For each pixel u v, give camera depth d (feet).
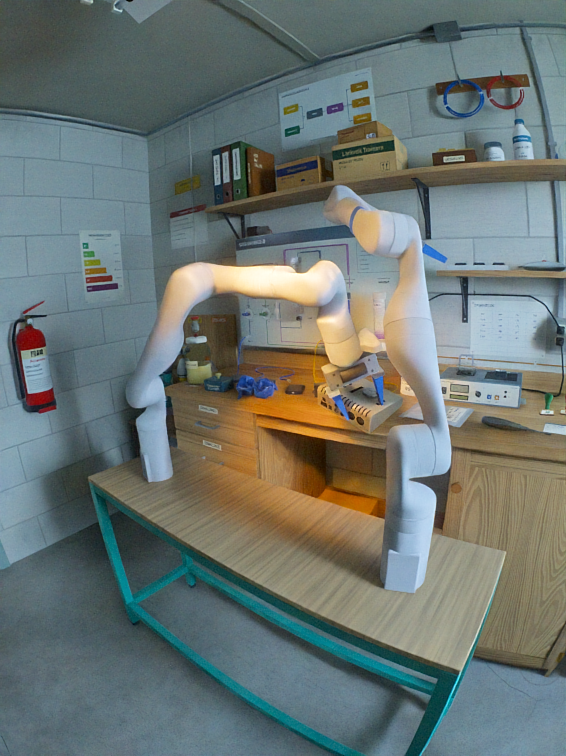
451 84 3.677
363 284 4.752
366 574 2.384
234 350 6.642
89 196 6.211
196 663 3.446
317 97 4.823
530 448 2.710
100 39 3.566
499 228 3.946
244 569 2.526
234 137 5.797
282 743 2.772
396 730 2.764
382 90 4.292
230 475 3.950
